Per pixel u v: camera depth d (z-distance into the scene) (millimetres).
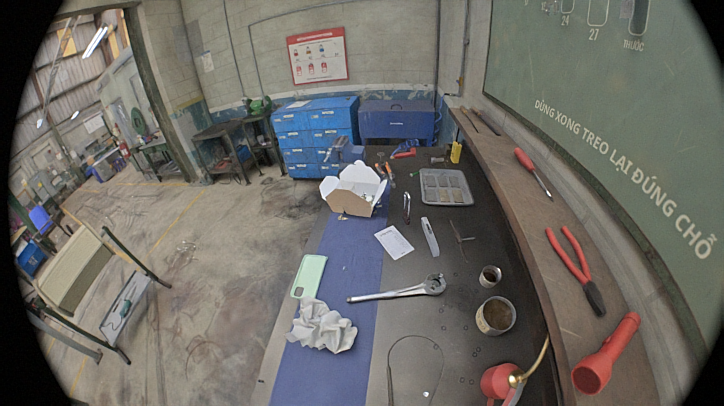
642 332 118
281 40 1844
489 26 625
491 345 389
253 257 1640
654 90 114
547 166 431
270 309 1277
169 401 589
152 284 1289
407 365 380
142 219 2053
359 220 753
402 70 2004
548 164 426
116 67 1712
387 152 1157
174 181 2867
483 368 349
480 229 686
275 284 1442
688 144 78
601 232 251
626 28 123
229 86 2210
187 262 1547
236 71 2076
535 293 420
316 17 1679
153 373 693
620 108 186
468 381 333
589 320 170
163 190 2653
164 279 1358
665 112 105
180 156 2452
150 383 625
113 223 1971
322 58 1969
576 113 297
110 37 3288
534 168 431
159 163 2974
